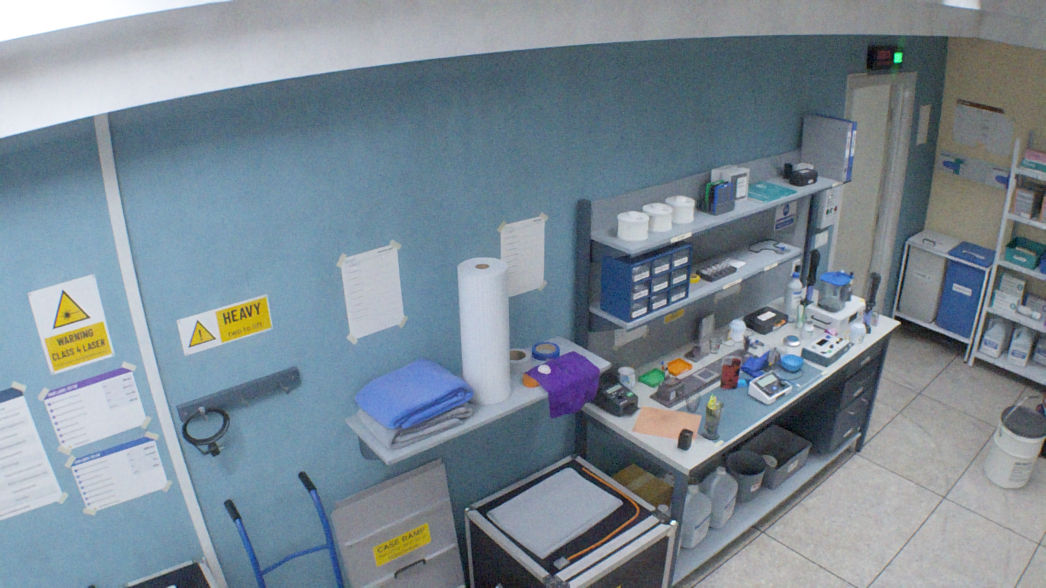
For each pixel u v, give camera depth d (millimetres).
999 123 4770
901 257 5374
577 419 3276
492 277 2423
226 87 1536
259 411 2309
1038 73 4398
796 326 3809
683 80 3103
